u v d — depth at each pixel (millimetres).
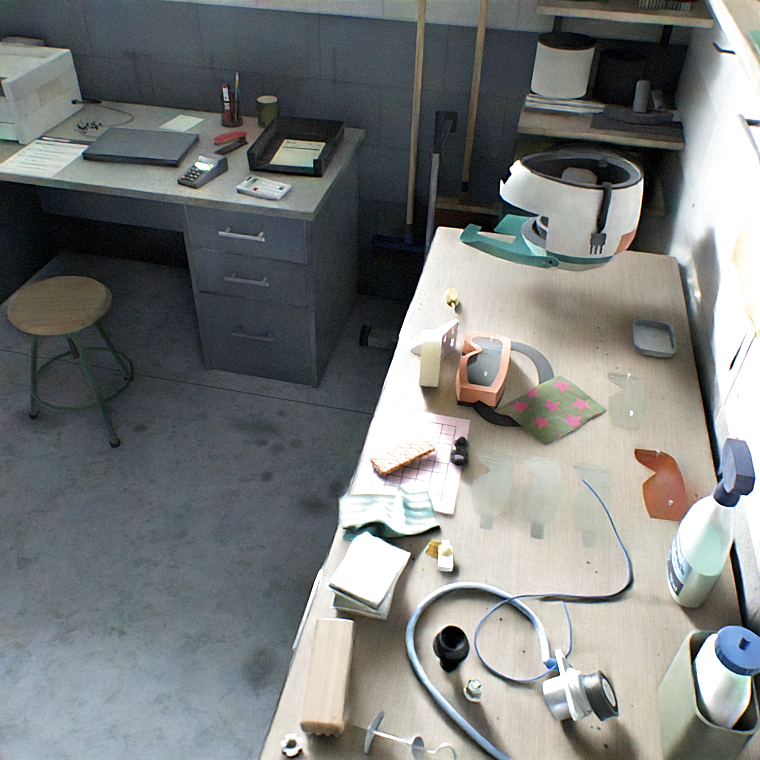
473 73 2465
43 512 2235
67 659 1873
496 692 1007
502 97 2556
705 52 2069
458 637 1013
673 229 2110
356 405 2645
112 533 2181
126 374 2693
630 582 1150
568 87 2307
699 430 1421
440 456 1346
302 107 2739
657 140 2105
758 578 1110
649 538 1217
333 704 940
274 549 2151
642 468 1340
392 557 1125
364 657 1042
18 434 2489
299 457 2439
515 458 1351
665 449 1379
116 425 2535
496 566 1166
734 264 1090
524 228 1770
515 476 1316
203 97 2800
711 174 1641
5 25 2795
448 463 1333
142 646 1905
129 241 3310
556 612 1105
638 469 1337
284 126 2652
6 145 2526
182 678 1841
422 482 1296
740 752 953
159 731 1739
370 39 2532
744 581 1162
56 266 3317
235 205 2246
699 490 1302
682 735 885
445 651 981
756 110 1384
